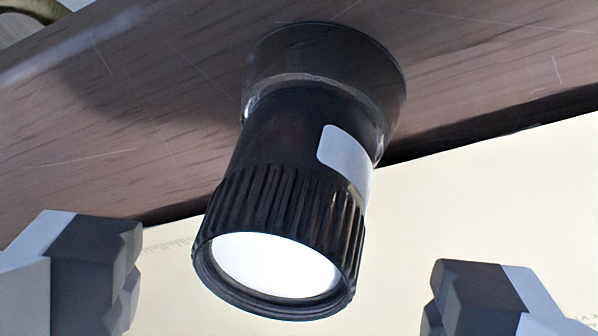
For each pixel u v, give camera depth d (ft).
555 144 0.478
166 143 0.601
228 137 0.578
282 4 0.463
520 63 0.459
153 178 0.645
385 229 0.600
